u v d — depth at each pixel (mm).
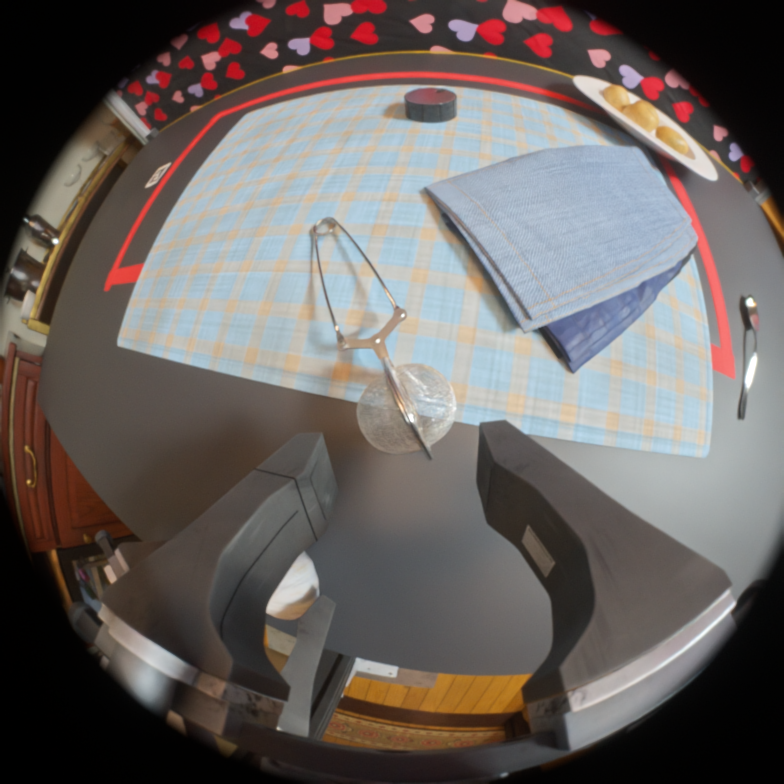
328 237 181
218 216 203
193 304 188
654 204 146
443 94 175
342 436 162
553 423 147
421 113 185
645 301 144
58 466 346
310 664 82
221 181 215
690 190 162
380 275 172
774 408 113
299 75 268
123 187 298
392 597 143
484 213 157
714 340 140
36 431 271
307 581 124
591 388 147
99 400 197
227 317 181
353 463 159
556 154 156
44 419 306
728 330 137
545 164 158
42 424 297
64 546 291
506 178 162
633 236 144
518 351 156
